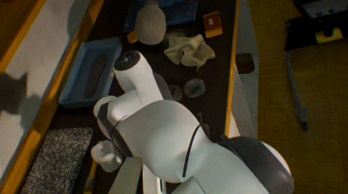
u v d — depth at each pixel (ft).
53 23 4.788
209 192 1.514
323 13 4.756
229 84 3.862
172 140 1.628
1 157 3.841
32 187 3.749
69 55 4.848
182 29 4.705
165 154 1.625
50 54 4.676
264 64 7.741
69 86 4.589
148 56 4.587
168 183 3.335
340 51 7.309
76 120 4.274
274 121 6.777
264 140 6.594
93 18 5.481
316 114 6.591
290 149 6.324
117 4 5.618
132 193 3.368
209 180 1.545
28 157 4.025
